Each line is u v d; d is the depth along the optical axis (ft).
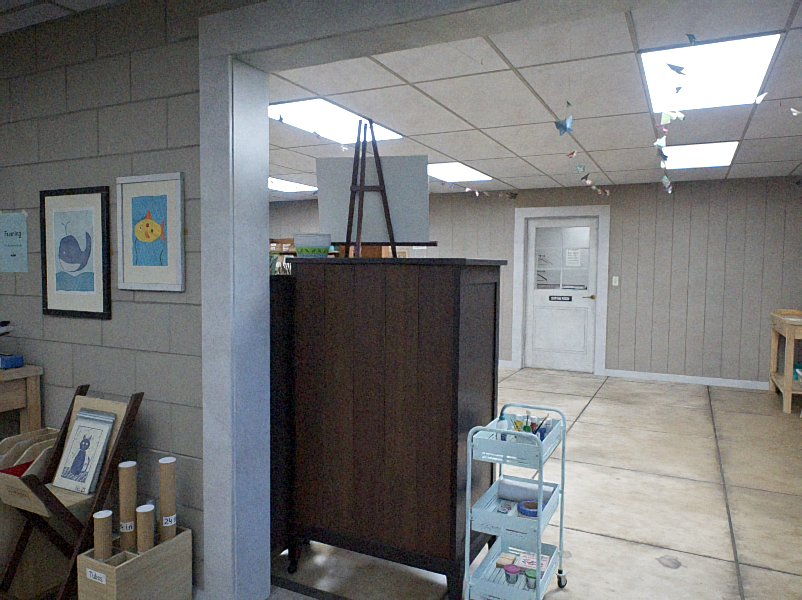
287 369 8.461
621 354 24.255
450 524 7.368
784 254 21.559
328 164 8.563
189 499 7.652
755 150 16.937
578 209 24.677
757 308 22.021
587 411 18.423
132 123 7.786
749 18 8.049
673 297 23.280
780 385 19.335
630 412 18.351
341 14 6.205
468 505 7.239
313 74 10.591
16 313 9.133
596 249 24.816
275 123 14.295
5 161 9.070
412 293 7.464
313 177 22.978
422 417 7.484
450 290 7.229
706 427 16.698
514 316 26.126
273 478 8.259
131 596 6.704
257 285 7.508
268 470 7.867
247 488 7.473
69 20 8.247
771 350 21.607
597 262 24.824
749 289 22.107
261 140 7.478
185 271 7.487
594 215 24.464
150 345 7.838
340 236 8.824
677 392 21.401
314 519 8.321
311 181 24.086
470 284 7.570
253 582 7.645
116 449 7.335
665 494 11.703
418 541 7.596
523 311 26.161
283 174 22.246
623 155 17.872
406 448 7.611
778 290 21.696
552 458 13.844
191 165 7.354
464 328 7.347
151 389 7.870
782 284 21.631
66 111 8.379
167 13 7.411
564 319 25.561
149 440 7.935
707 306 22.761
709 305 22.729
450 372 7.282
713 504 11.229
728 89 11.131
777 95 11.578
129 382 8.057
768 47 9.011
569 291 25.400
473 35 6.241
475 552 7.857
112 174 8.007
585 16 5.742
